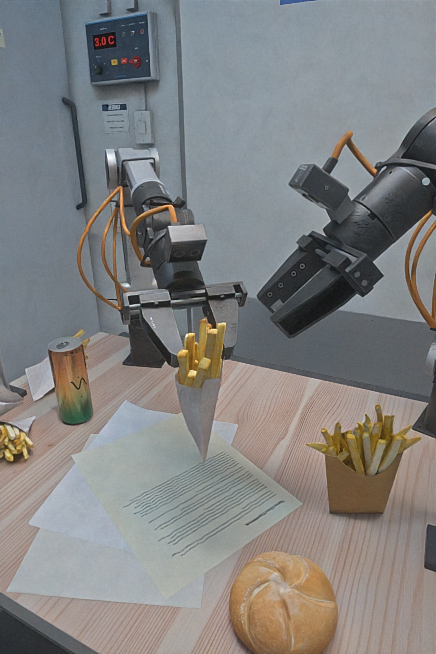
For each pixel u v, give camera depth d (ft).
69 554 1.630
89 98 5.649
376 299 4.758
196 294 1.665
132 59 4.992
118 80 5.204
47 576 1.544
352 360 5.152
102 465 2.084
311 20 4.011
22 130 4.914
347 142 1.350
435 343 2.161
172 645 1.324
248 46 4.336
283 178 4.697
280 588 1.335
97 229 6.420
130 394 2.687
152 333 1.591
